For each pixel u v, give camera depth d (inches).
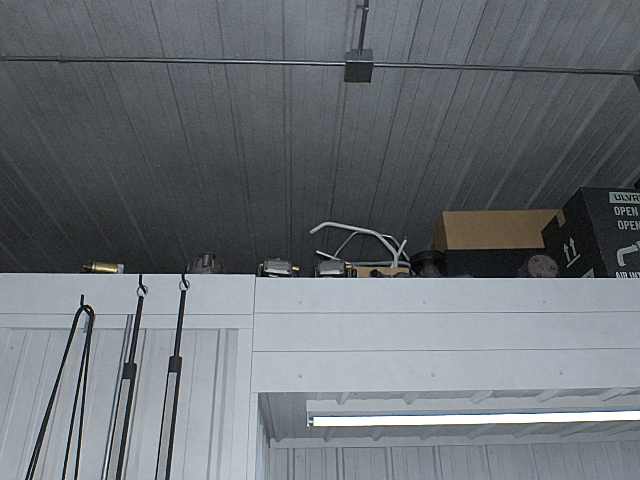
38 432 58.18
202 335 64.73
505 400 69.88
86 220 119.64
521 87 85.98
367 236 128.57
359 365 63.69
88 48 77.31
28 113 88.49
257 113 90.37
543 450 97.87
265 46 77.80
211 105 88.45
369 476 94.40
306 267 142.81
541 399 68.85
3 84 83.08
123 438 55.76
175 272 144.06
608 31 76.28
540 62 81.38
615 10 73.11
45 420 55.77
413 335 65.86
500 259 97.37
